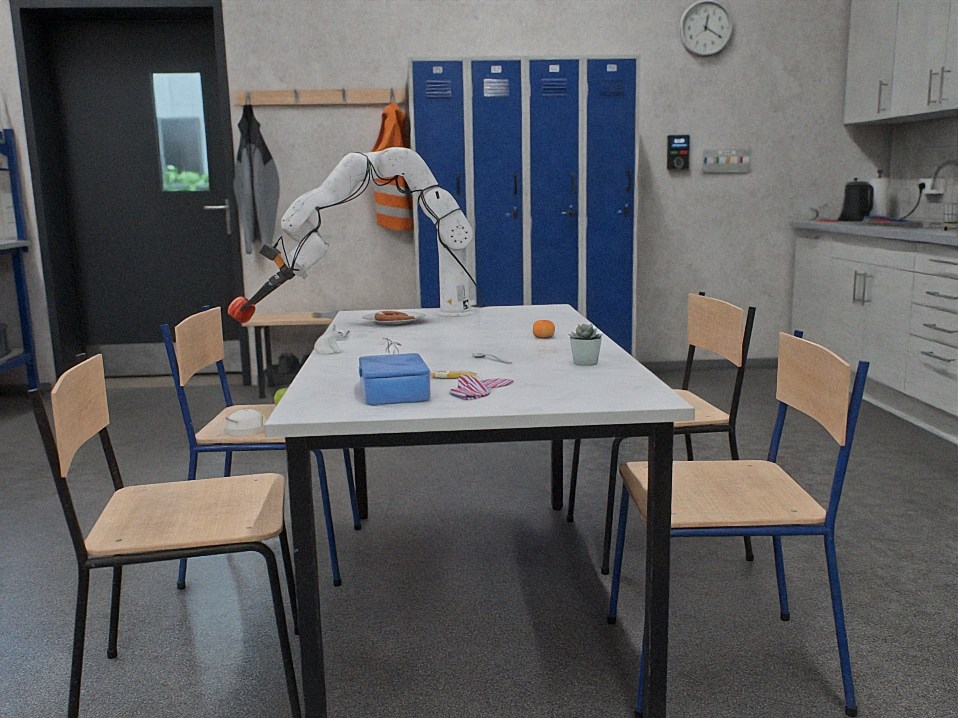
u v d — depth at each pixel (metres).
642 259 5.058
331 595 2.428
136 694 1.970
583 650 2.116
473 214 4.432
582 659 2.077
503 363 1.998
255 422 2.461
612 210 4.477
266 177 4.785
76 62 4.908
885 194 4.884
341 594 2.433
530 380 1.821
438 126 4.328
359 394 1.729
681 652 2.098
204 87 4.981
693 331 2.810
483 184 4.403
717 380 4.922
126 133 5.006
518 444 3.794
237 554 2.713
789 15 4.836
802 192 5.046
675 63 4.844
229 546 1.733
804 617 2.253
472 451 3.709
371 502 3.135
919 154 4.732
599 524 2.891
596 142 4.401
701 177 4.985
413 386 1.646
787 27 4.848
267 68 4.694
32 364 4.827
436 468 3.496
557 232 4.480
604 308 4.580
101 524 1.813
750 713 1.854
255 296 2.548
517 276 4.512
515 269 4.504
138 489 2.021
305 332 5.002
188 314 5.243
